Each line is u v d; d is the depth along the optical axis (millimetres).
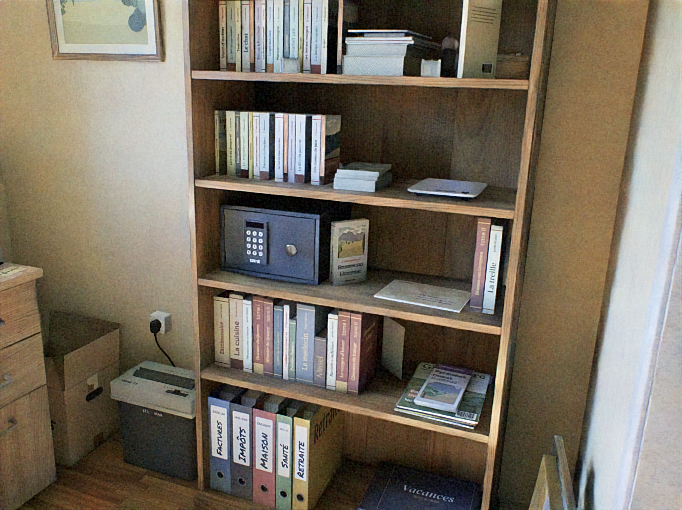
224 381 1761
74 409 2092
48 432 1939
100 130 2154
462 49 1333
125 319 2326
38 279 2442
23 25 2165
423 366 1822
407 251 1817
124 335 2348
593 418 1458
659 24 1192
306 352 1703
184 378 2070
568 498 1163
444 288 1676
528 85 1278
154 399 2005
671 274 716
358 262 1701
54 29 2104
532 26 1550
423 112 1701
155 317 2218
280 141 1607
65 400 2046
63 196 2290
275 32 1552
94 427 2197
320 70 1536
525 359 1797
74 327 2341
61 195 2292
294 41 1539
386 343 1830
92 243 2294
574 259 1679
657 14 1252
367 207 1829
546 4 1225
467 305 1562
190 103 1576
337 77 1422
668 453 761
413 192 1493
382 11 1675
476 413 1567
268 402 1814
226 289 1834
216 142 1677
